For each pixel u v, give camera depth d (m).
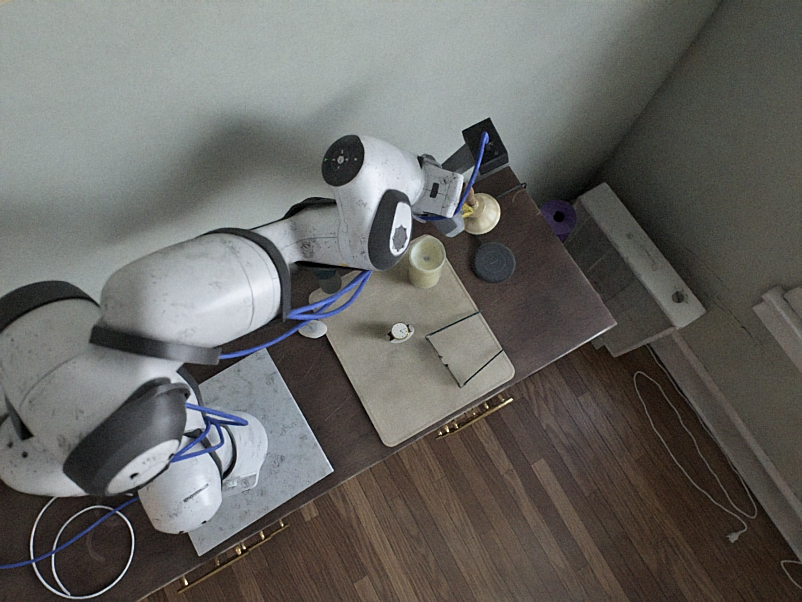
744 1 1.120
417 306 1.215
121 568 1.064
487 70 0.932
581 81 1.163
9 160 0.595
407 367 1.176
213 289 0.490
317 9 0.628
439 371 1.174
